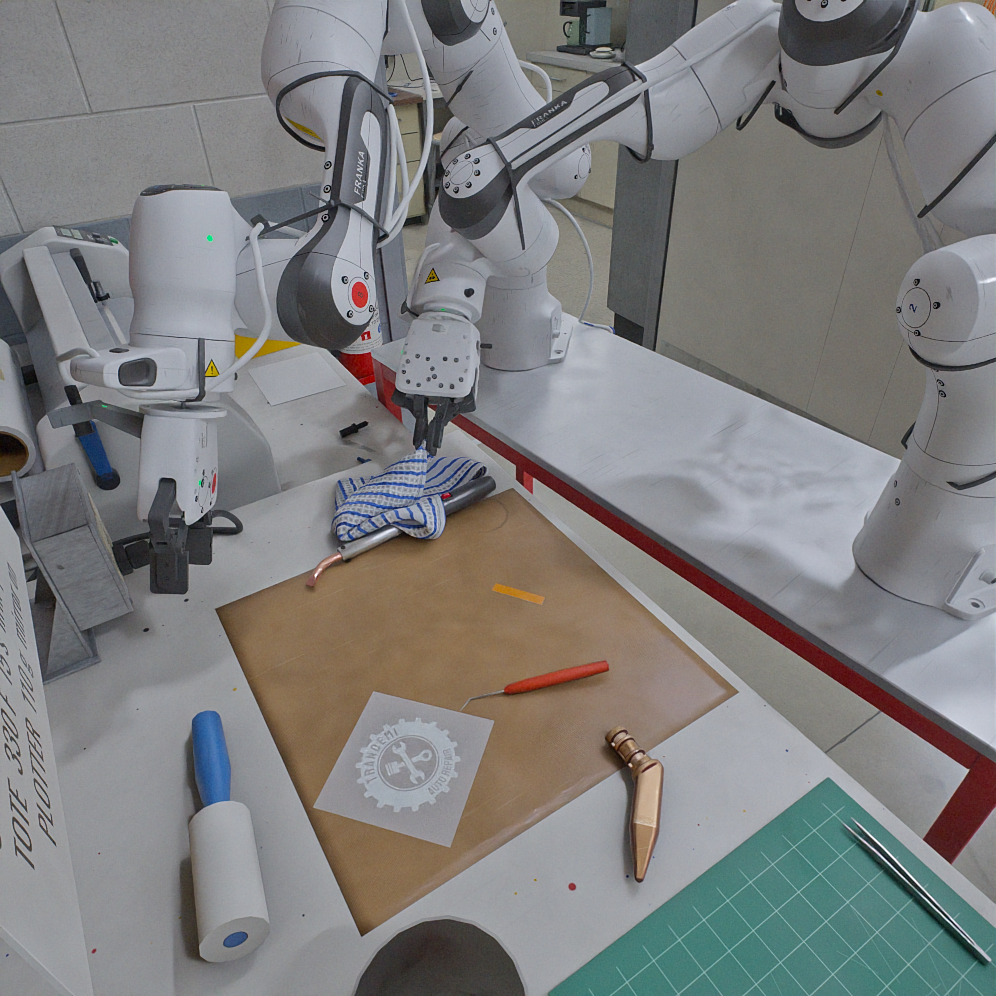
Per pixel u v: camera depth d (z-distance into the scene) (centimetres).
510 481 98.2
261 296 64.6
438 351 91.1
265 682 72.4
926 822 151.0
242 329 70.4
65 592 70.0
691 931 53.2
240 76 158.4
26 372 140.7
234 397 138.5
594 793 62.2
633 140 81.0
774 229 215.3
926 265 62.4
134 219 60.8
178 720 69.1
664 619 77.8
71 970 19.2
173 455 62.9
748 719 67.7
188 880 57.2
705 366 258.5
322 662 74.2
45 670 73.8
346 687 71.7
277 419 131.7
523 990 40.9
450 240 92.1
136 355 59.5
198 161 162.4
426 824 60.3
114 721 69.2
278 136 168.7
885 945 52.1
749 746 65.4
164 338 61.3
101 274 148.3
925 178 69.3
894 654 74.9
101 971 52.3
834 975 50.7
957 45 66.2
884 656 74.7
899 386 199.9
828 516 92.7
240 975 51.9
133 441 92.4
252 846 55.8
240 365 63.6
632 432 109.4
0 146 142.5
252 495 106.1
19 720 23.7
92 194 154.8
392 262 199.1
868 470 100.3
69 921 20.6
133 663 74.8
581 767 64.2
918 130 68.9
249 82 159.9
